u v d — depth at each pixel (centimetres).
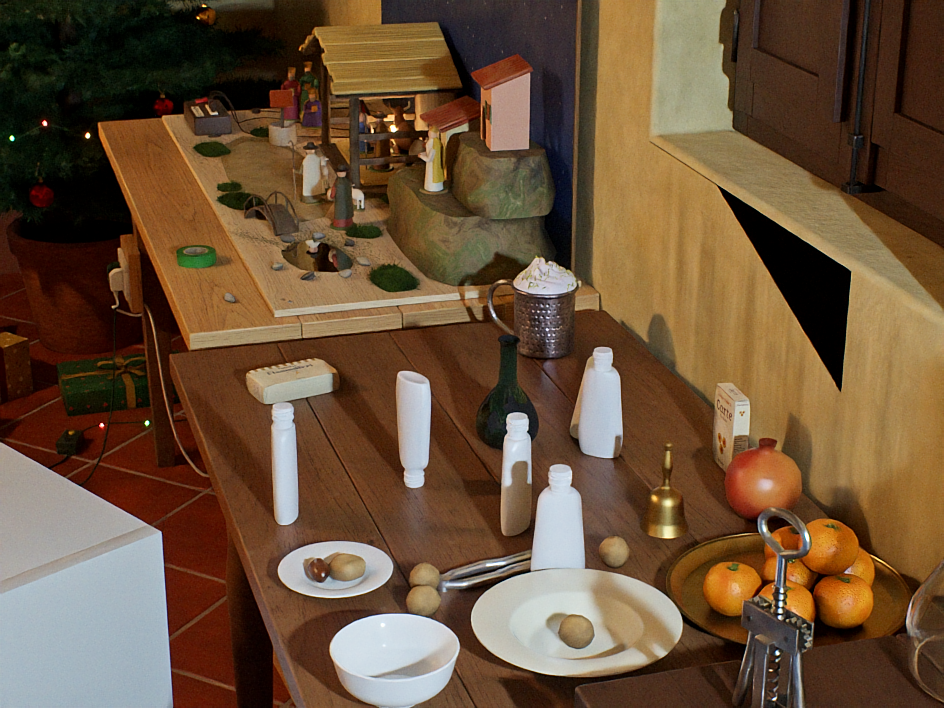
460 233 268.8
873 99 204.1
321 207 308.2
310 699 164.7
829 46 211.4
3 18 393.1
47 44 445.9
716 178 226.4
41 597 186.0
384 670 167.6
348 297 265.0
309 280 272.2
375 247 287.6
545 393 233.7
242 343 256.7
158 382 382.2
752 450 198.9
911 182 199.9
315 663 170.6
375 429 222.5
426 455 204.6
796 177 225.3
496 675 168.7
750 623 141.8
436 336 253.2
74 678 192.0
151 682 200.1
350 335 261.2
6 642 184.3
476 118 285.3
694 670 152.8
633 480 209.0
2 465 211.2
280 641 174.6
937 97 191.0
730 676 151.9
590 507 202.3
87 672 193.1
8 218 507.2
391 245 288.6
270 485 207.3
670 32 240.7
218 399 231.3
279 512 196.8
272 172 328.8
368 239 291.5
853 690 149.9
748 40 232.4
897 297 185.1
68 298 444.7
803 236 204.4
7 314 480.9
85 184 436.1
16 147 411.5
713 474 210.6
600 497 204.7
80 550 191.1
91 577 190.0
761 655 140.4
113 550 191.2
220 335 255.3
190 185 325.3
